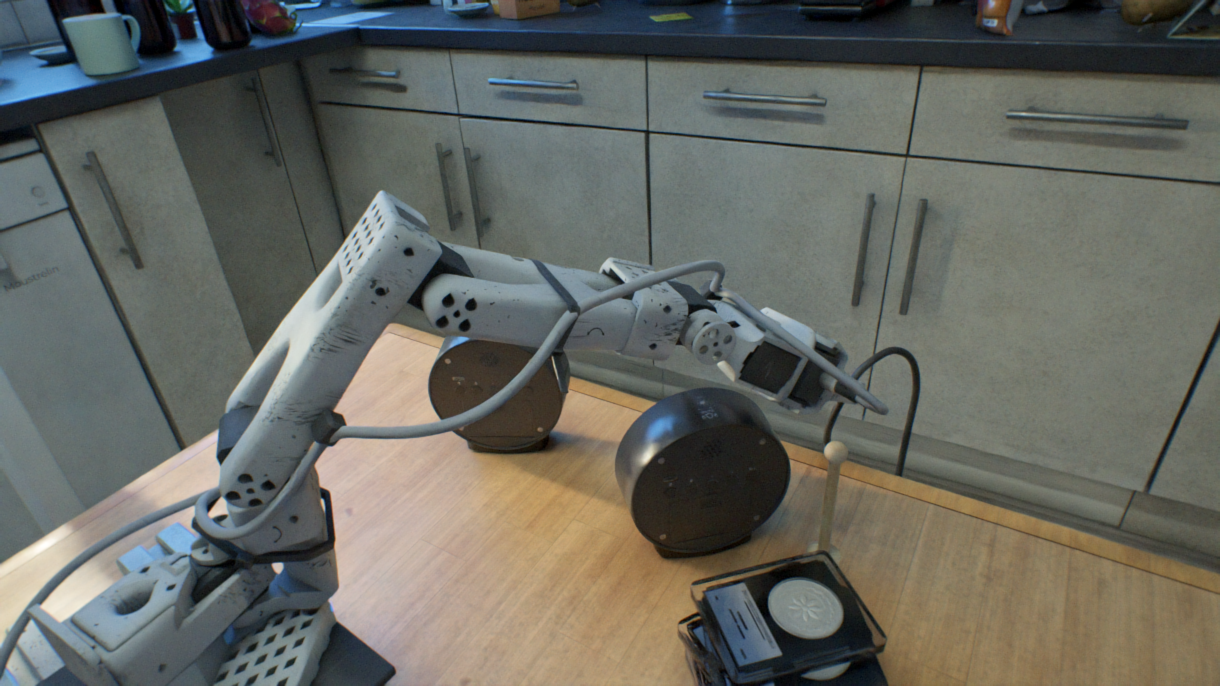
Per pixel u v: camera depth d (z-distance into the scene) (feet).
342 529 1.675
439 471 1.828
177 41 5.380
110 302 4.443
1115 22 3.657
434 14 5.812
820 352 1.327
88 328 4.364
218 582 1.121
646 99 4.640
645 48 4.403
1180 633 1.316
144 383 4.735
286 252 6.490
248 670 1.140
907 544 1.532
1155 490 4.186
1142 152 3.455
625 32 4.426
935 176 3.976
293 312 1.100
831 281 4.588
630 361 6.117
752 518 1.513
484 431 1.840
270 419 0.965
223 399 5.239
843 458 1.270
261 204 6.169
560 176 5.274
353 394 2.150
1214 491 4.025
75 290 4.256
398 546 1.619
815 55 3.929
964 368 4.418
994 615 1.372
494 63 5.093
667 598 1.453
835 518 1.608
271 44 4.922
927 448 5.073
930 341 4.445
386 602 1.488
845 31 3.932
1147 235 3.606
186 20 5.419
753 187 4.550
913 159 3.992
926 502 1.634
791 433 5.616
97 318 4.396
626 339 1.159
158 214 4.552
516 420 1.810
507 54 5.003
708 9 5.036
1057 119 3.441
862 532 1.568
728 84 4.316
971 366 4.389
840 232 4.403
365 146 6.169
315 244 6.746
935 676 1.275
